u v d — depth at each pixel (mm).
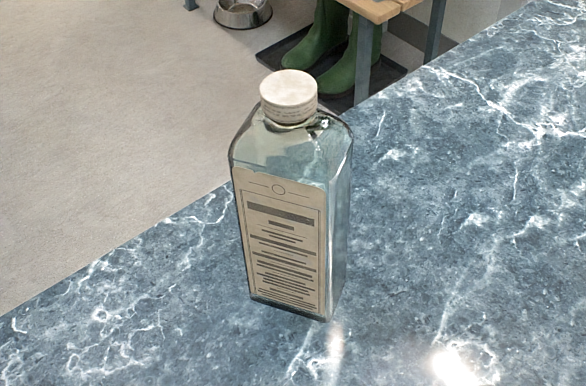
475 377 428
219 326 456
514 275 483
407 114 612
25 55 2219
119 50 2233
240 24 2295
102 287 480
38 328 457
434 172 558
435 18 1851
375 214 526
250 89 2075
